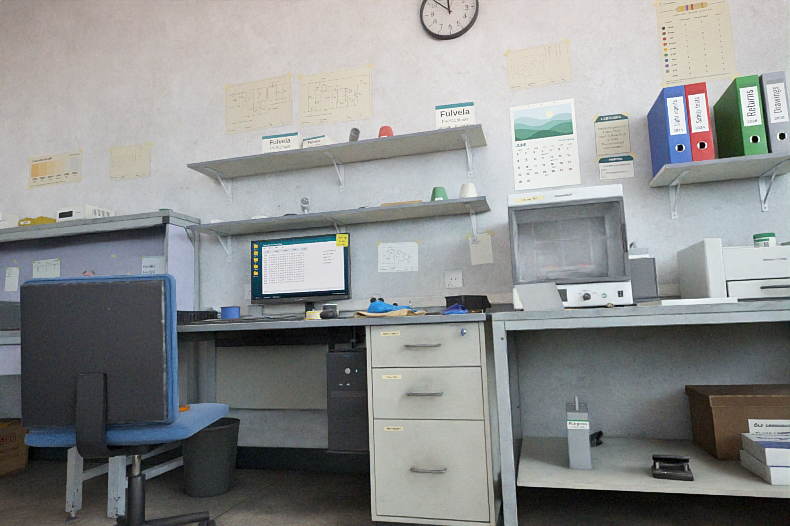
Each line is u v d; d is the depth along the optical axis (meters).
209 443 2.242
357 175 2.679
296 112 2.815
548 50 2.481
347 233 2.484
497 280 2.430
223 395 2.665
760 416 1.771
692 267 1.946
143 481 1.636
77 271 3.031
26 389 1.409
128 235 2.960
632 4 2.400
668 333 2.213
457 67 2.596
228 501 2.167
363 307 2.565
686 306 1.528
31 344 1.414
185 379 2.822
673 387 2.185
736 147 2.021
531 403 2.331
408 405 1.748
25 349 1.413
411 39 2.679
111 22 3.239
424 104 2.622
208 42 3.023
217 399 2.672
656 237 2.266
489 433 1.668
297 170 2.776
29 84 3.370
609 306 1.797
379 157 2.629
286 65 2.864
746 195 2.189
